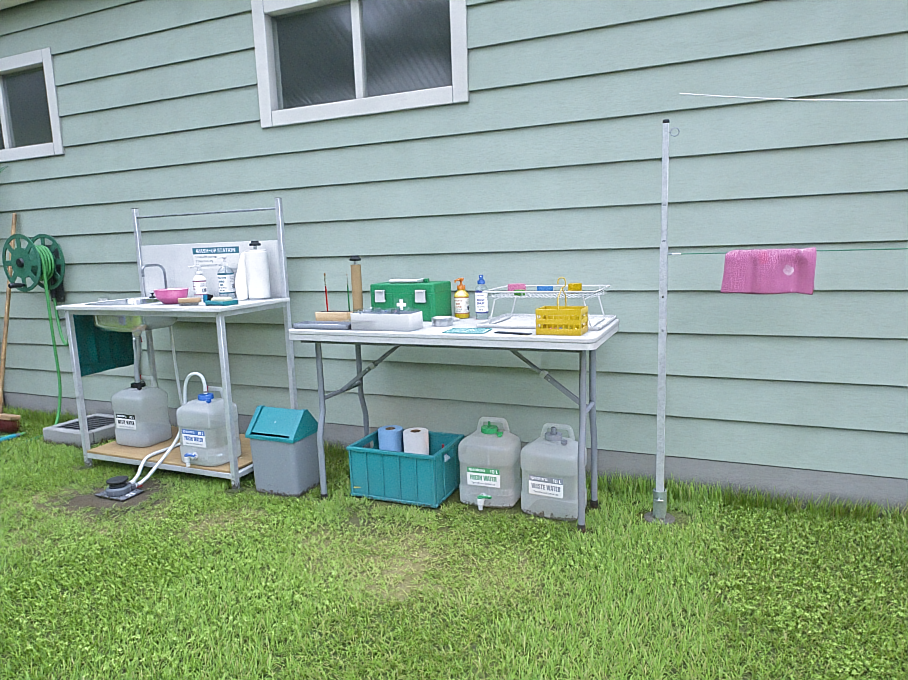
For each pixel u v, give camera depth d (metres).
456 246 2.744
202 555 2.166
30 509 2.596
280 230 2.940
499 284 2.693
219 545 2.239
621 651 1.587
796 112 2.174
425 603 1.834
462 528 2.263
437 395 2.896
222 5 3.027
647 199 2.403
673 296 2.430
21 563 2.159
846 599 1.767
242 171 3.140
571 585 1.902
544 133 2.525
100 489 2.813
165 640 1.677
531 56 2.496
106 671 1.558
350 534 2.273
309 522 2.387
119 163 3.453
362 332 2.317
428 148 2.731
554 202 2.545
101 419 3.700
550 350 2.077
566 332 2.043
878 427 2.219
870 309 2.178
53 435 3.500
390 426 2.790
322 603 1.844
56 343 3.896
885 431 2.213
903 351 2.160
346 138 2.874
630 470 2.597
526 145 2.559
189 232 3.343
